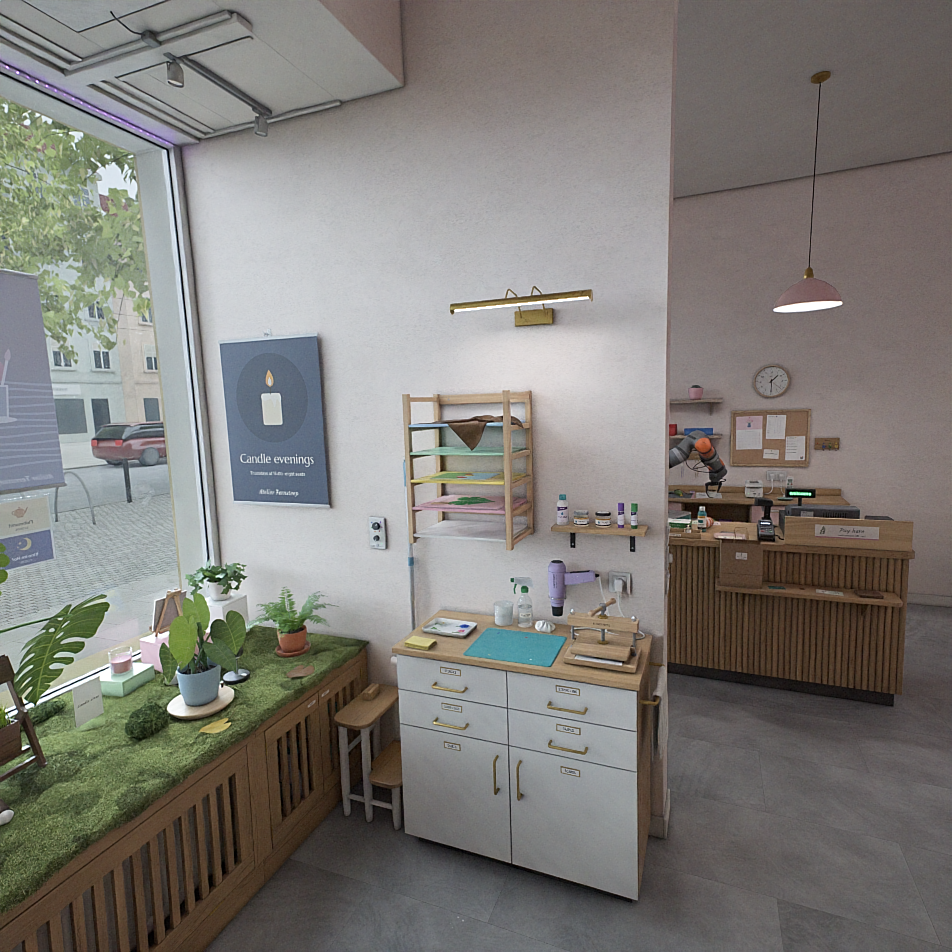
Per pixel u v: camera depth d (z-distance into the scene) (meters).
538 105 2.250
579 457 2.365
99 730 2.140
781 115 3.822
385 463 2.710
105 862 1.676
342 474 2.808
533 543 2.487
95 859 1.650
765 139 4.163
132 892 1.773
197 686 2.206
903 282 4.754
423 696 2.280
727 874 2.250
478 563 2.597
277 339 2.816
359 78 2.373
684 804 2.627
